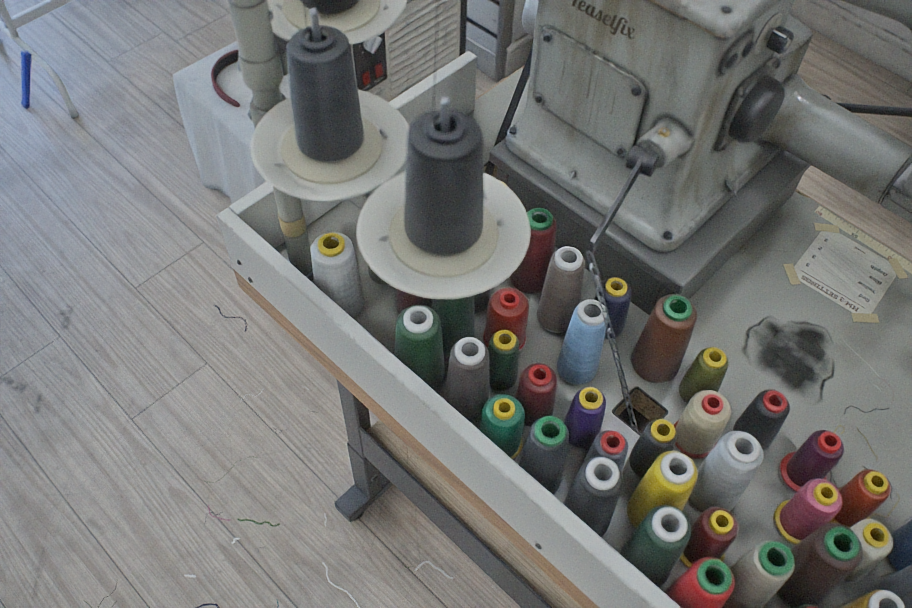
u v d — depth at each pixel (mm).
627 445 771
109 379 1703
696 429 804
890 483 828
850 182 868
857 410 876
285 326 960
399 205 678
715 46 692
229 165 1819
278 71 718
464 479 819
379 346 807
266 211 935
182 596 1456
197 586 1466
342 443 1631
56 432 1632
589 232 929
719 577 680
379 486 1511
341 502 1515
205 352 1745
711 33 684
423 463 1287
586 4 766
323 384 1706
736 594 717
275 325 1786
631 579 682
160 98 2190
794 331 932
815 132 868
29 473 1582
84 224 1939
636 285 924
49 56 2286
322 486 1579
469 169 574
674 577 773
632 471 833
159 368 1721
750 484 827
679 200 854
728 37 686
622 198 741
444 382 889
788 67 865
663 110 775
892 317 946
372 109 737
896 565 768
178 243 1910
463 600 1461
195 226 1940
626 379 894
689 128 767
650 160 755
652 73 758
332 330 841
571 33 802
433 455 846
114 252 1893
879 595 654
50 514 1536
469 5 2146
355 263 876
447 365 901
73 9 2409
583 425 806
